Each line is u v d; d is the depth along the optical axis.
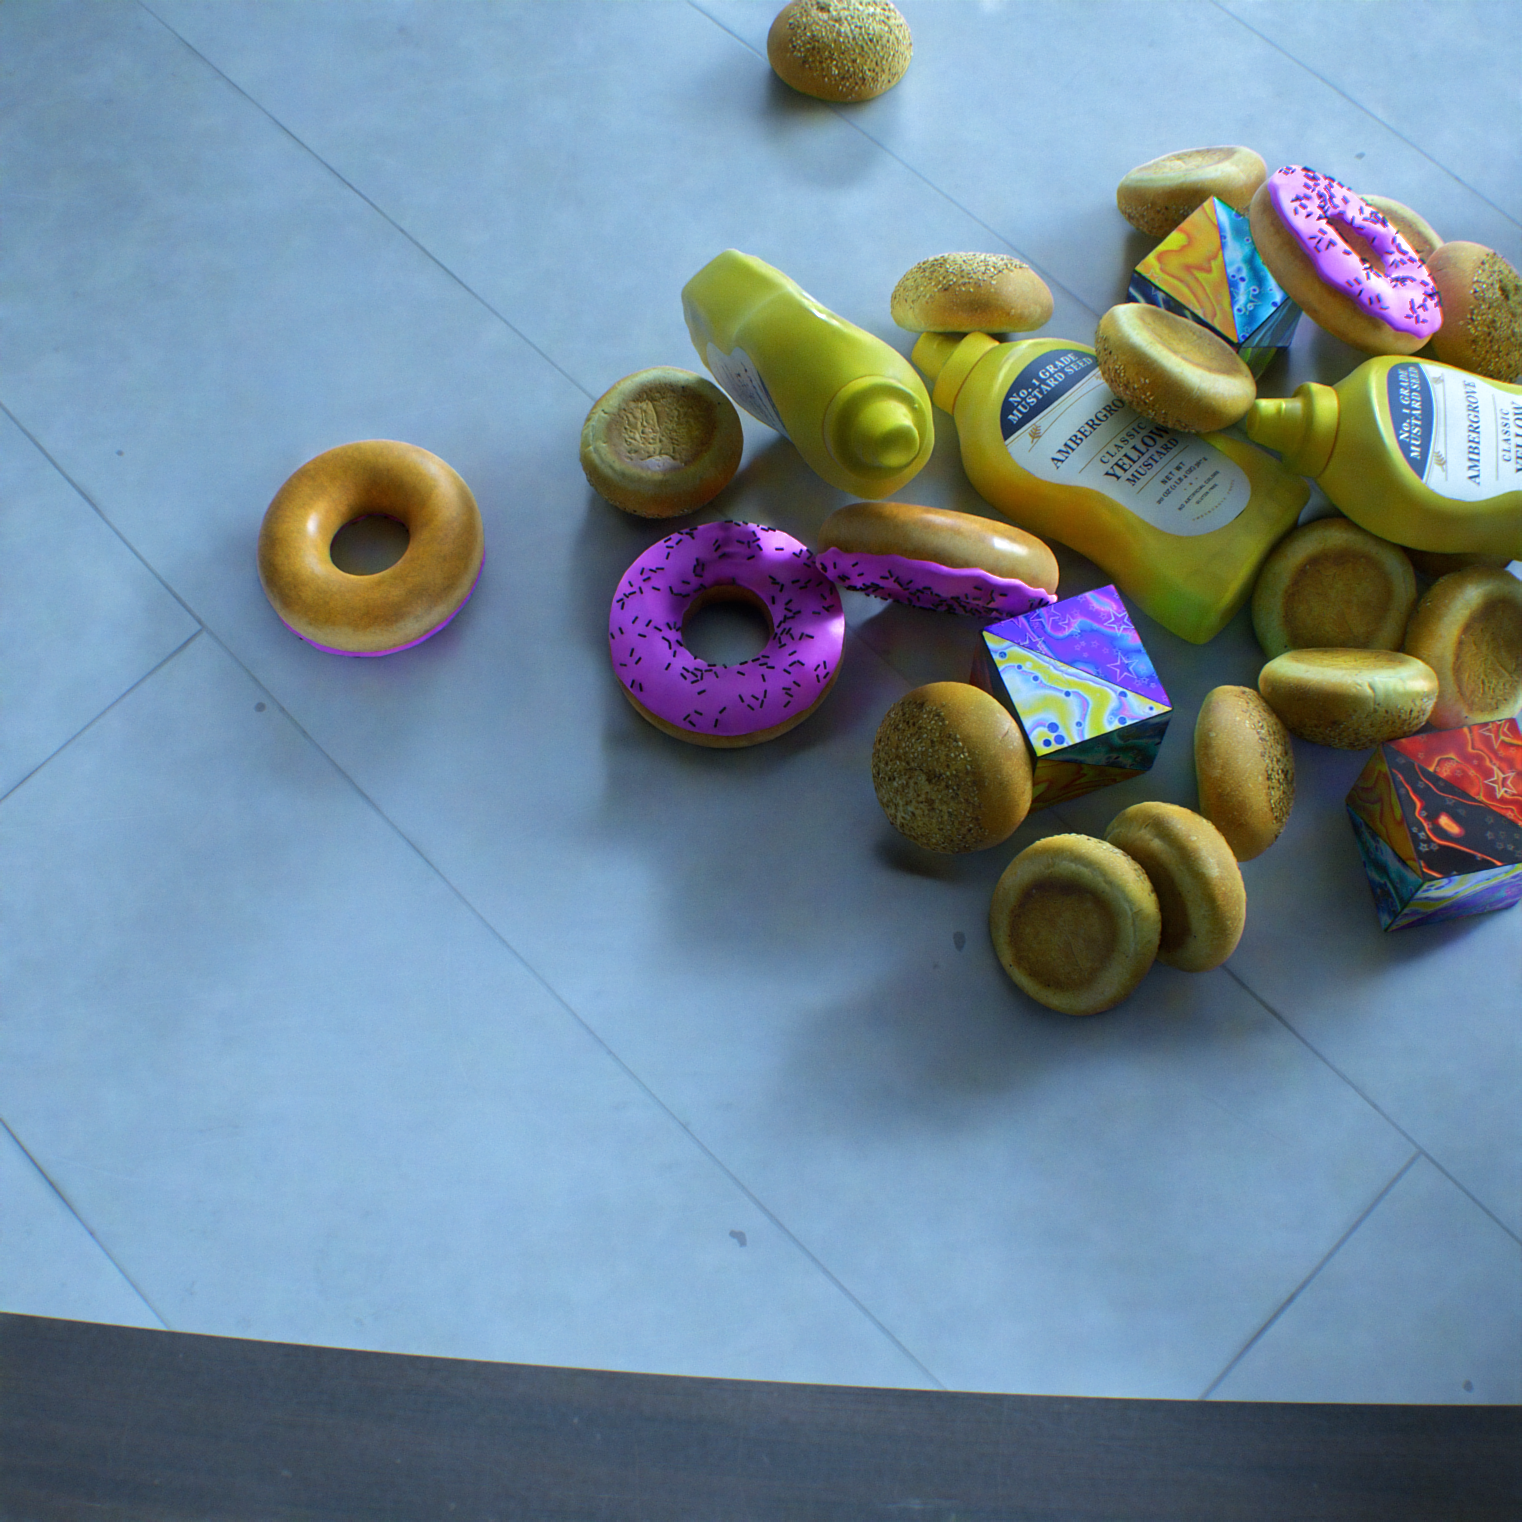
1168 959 0.833
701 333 0.905
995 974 0.858
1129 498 0.884
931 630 0.922
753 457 0.959
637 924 0.868
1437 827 0.814
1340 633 0.886
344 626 0.892
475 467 0.959
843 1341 0.798
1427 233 0.970
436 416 0.971
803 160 1.030
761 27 1.068
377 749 0.902
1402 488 0.846
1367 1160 0.823
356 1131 0.834
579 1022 0.851
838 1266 0.810
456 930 0.868
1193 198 0.952
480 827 0.887
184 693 0.914
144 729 0.907
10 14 1.087
